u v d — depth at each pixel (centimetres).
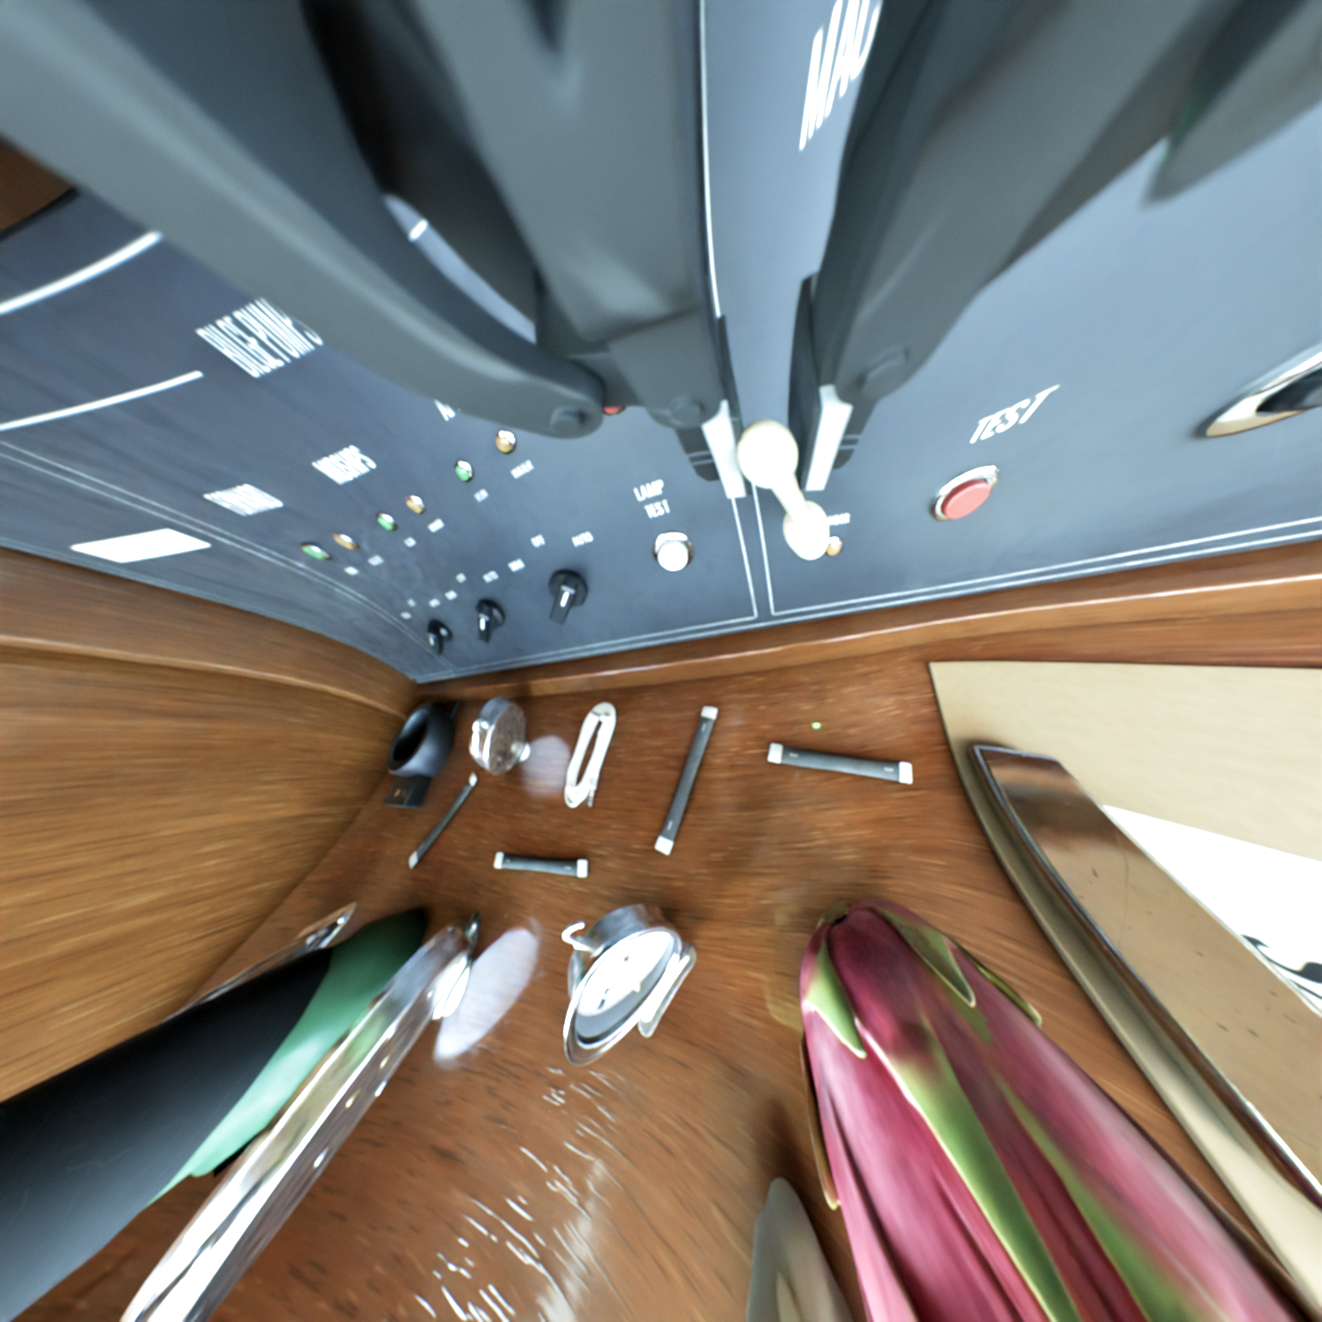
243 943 31.2
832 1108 8.7
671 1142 14.4
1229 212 10.0
